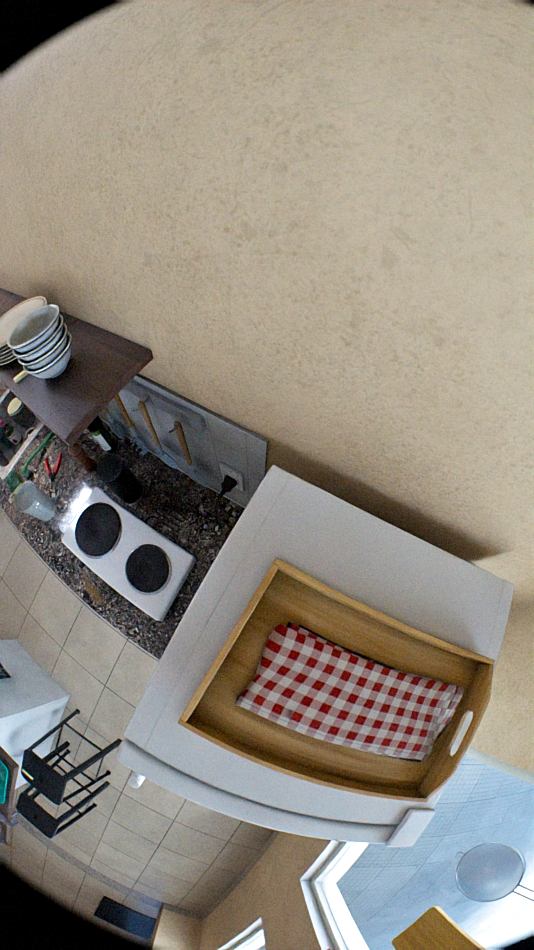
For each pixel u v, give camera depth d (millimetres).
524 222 132
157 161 163
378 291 244
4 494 742
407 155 127
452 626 428
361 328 287
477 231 158
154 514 907
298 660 343
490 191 125
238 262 268
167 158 161
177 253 276
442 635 418
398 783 274
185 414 584
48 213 225
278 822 218
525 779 332
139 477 949
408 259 205
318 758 286
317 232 213
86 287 379
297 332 326
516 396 263
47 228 256
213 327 369
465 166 117
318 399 410
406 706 332
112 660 1245
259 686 315
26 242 290
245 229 229
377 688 340
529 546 468
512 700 558
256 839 796
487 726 564
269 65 68
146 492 933
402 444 411
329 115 111
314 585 383
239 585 397
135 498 889
